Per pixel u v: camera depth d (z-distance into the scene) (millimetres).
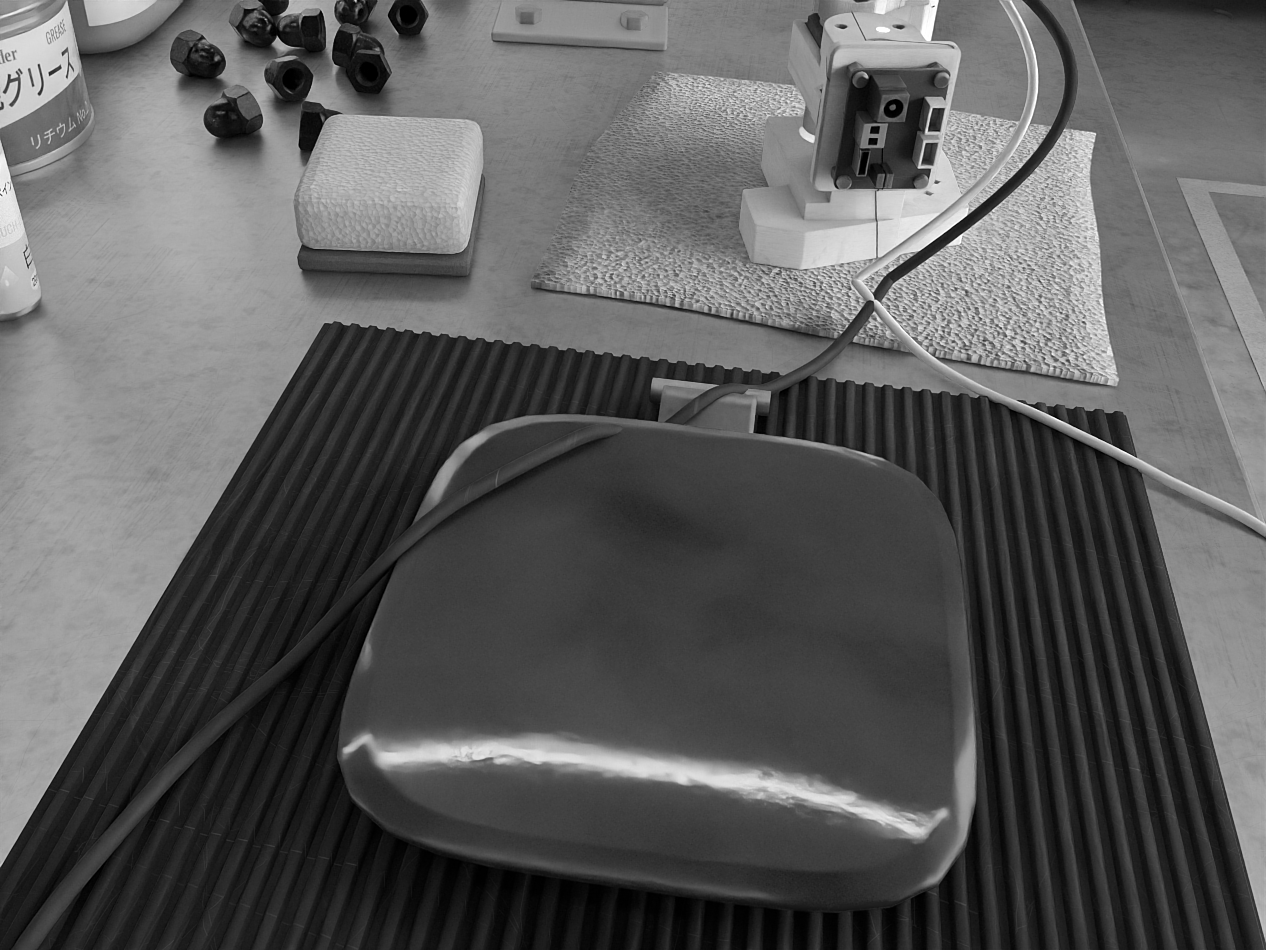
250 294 447
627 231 486
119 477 370
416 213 446
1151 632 336
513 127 559
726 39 649
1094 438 395
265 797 284
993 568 354
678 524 332
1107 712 316
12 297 422
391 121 488
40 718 302
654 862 256
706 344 436
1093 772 301
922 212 475
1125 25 3145
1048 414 410
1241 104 2800
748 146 548
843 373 426
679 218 496
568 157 539
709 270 467
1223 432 410
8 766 291
